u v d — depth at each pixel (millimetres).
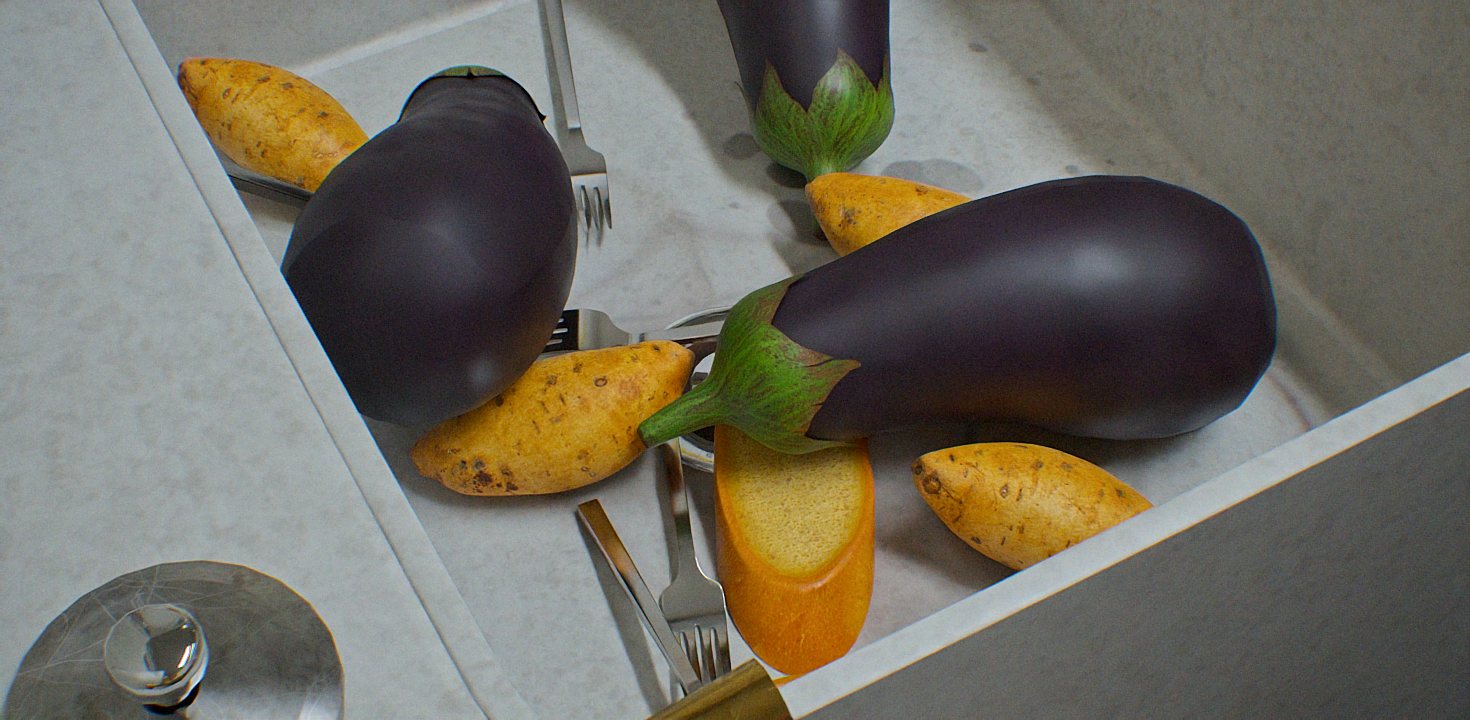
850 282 786
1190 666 519
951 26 1022
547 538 822
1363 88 835
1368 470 480
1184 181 953
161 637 395
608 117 978
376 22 1004
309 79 994
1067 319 774
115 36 549
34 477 453
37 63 540
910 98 988
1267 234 924
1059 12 1013
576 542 821
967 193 947
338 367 753
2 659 423
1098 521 772
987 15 1027
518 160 787
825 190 886
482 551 818
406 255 738
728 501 810
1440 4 780
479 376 761
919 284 778
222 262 495
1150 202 796
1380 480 489
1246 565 485
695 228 932
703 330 866
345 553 441
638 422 808
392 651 425
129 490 451
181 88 932
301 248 752
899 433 857
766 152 933
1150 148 967
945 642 428
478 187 759
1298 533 487
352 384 758
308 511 448
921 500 835
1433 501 522
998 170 957
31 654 418
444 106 827
